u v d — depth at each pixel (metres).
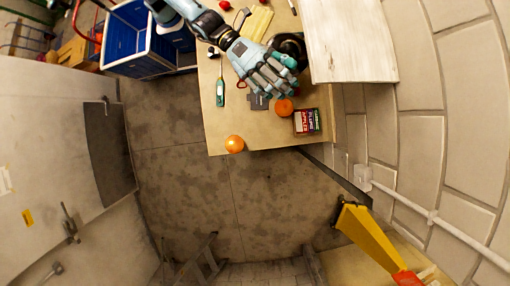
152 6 0.722
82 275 0.695
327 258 1.803
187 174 1.757
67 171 0.820
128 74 1.219
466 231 0.162
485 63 0.112
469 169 0.175
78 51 1.165
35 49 1.067
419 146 0.308
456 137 0.204
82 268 0.729
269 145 0.832
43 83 0.615
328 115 0.797
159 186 1.766
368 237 1.273
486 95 0.126
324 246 1.937
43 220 0.507
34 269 0.298
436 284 0.823
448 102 0.213
